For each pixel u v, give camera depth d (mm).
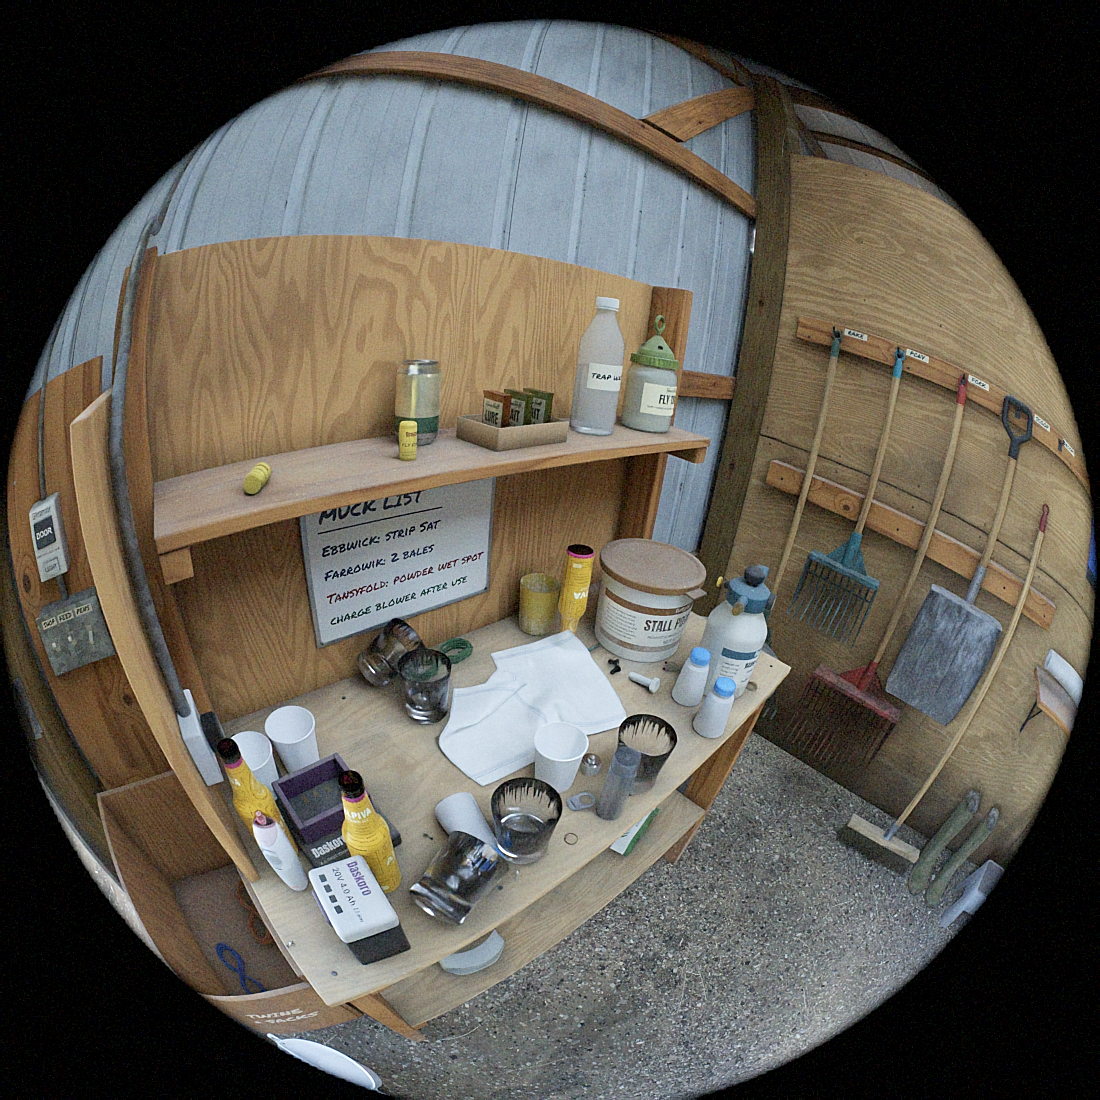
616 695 923
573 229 1022
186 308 435
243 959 565
